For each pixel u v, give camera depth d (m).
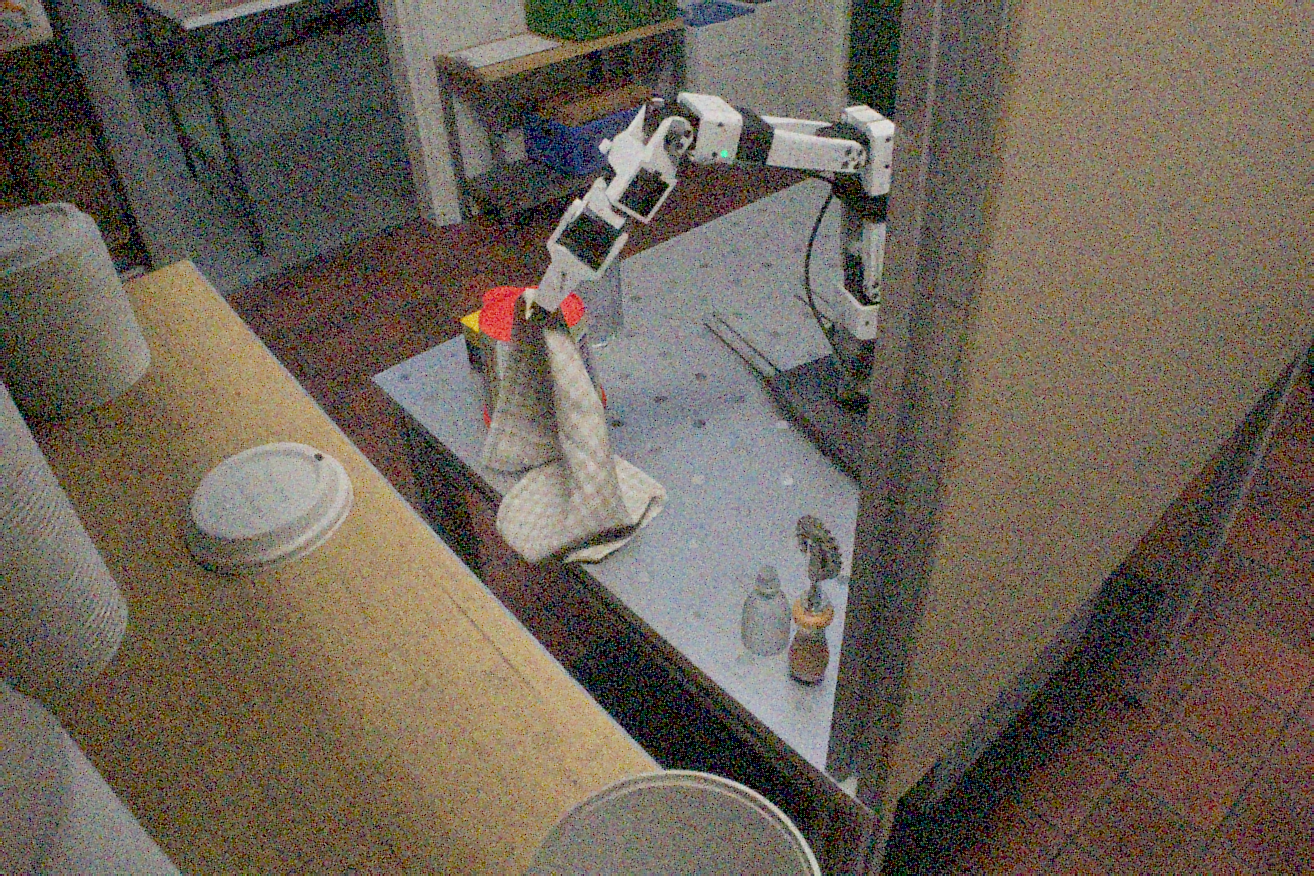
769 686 0.611
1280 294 0.681
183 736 0.380
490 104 2.587
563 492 0.760
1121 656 1.508
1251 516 1.742
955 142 0.295
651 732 1.204
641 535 0.734
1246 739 1.357
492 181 2.963
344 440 0.542
